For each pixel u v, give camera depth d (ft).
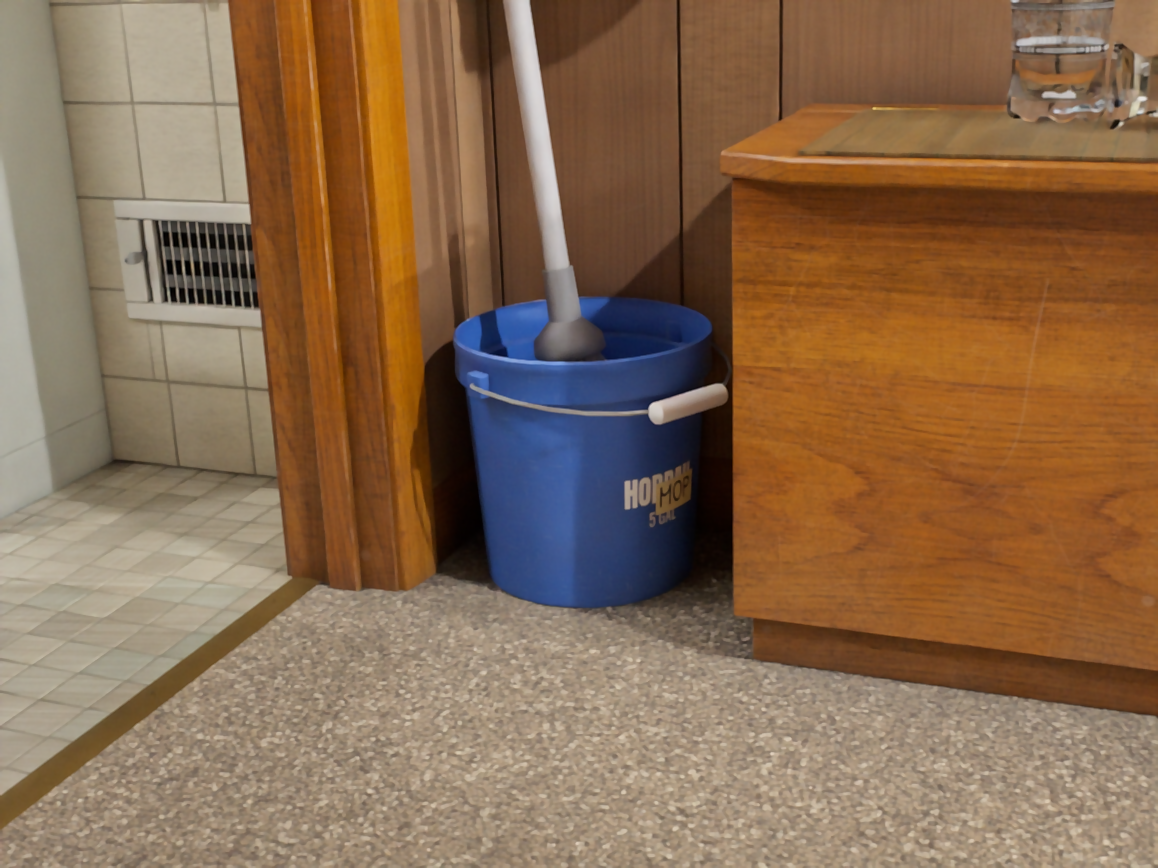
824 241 3.876
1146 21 4.362
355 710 4.186
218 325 5.868
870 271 3.857
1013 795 3.674
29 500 5.803
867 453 4.009
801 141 3.974
